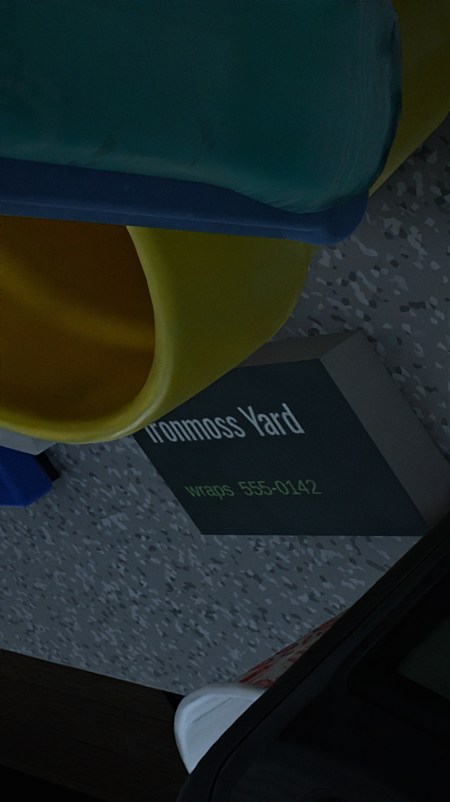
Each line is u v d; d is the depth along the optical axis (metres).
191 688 0.557
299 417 0.395
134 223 0.066
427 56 0.298
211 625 0.520
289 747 0.181
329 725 0.182
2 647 0.638
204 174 0.064
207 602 0.512
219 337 0.264
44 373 0.313
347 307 0.382
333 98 0.067
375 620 0.191
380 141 0.072
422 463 0.390
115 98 0.057
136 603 0.543
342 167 0.069
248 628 0.506
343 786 0.177
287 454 0.408
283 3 0.065
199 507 0.450
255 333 0.274
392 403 0.387
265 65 0.064
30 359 0.317
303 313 0.393
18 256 0.328
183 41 0.060
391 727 0.180
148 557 0.518
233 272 0.256
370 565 0.442
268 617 0.494
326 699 0.184
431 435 0.391
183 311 0.252
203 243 0.249
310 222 0.072
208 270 0.252
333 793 0.176
